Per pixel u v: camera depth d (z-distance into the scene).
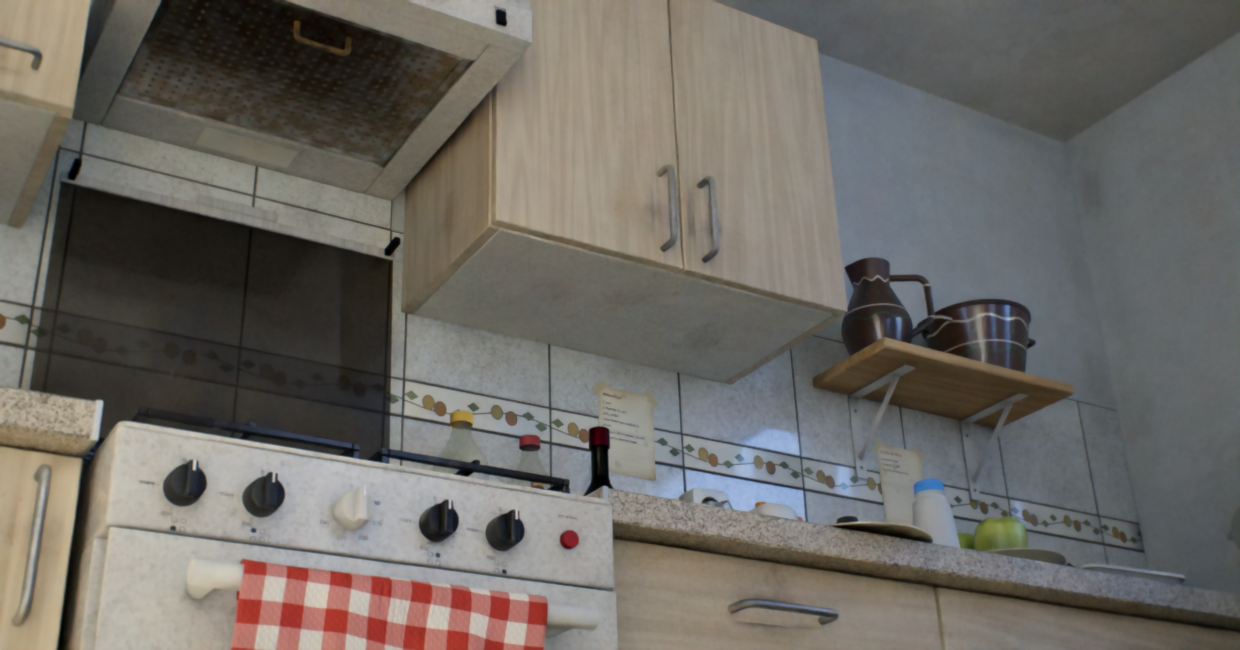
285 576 1.192
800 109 2.375
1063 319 3.057
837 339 2.670
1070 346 3.033
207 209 2.053
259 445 1.298
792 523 1.641
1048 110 3.196
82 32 1.730
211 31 1.872
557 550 1.422
